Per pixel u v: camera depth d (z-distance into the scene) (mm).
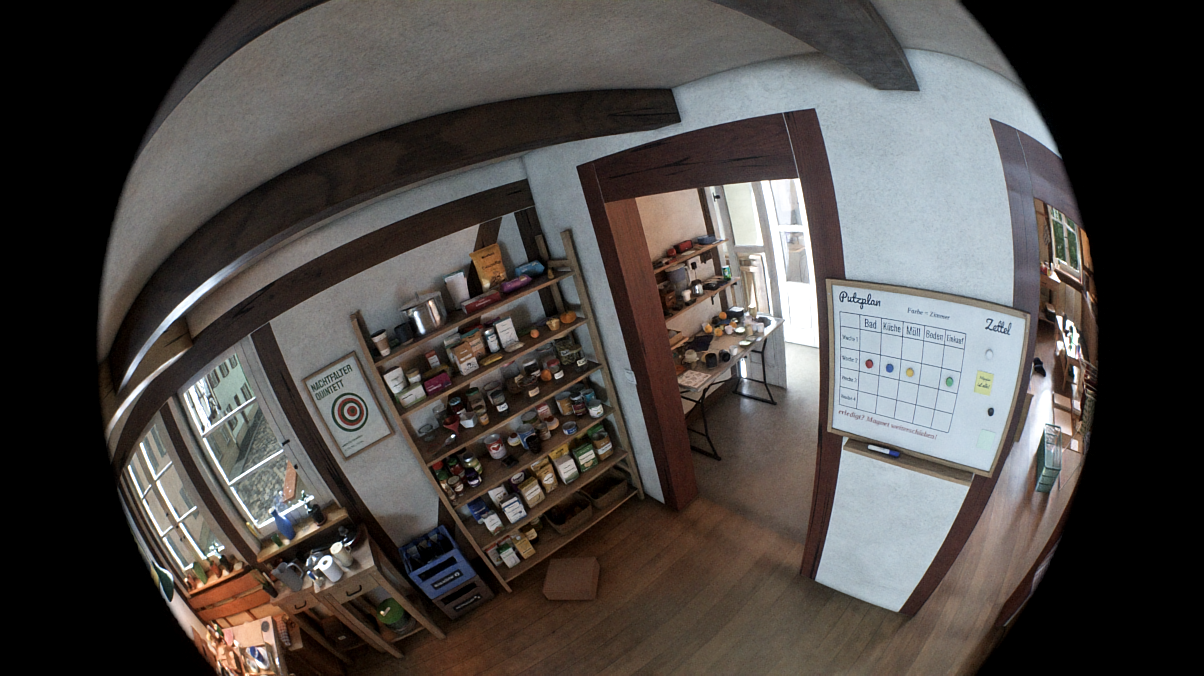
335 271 1707
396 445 2042
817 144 934
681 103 1237
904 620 1104
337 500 1833
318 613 1695
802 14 263
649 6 478
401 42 373
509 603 2149
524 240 2327
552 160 1993
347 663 1536
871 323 1040
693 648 1586
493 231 2203
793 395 3385
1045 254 1771
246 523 1395
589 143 1715
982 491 750
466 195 2066
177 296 457
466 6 345
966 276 697
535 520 2559
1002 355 628
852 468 1303
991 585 729
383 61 406
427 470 1837
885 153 768
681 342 2358
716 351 2941
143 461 721
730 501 2527
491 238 2204
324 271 1669
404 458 2079
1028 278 465
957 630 695
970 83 346
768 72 918
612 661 1628
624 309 2091
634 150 1529
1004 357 621
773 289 3189
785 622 1531
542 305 2473
